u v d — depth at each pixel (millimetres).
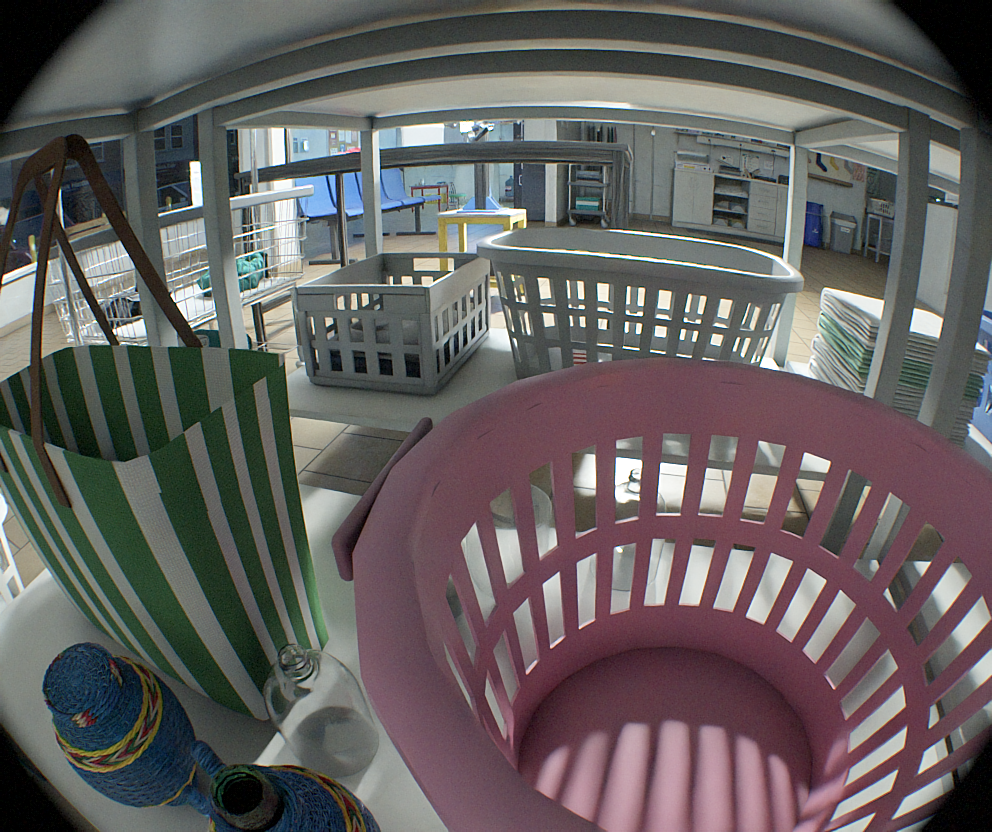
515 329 970
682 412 401
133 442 472
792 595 397
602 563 429
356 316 972
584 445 387
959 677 196
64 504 265
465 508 300
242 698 358
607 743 378
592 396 381
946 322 421
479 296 1297
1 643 379
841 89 451
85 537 290
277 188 3248
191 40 340
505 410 329
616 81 775
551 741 383
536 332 942
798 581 392
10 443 269
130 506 243
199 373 402
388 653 160
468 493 303
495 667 337
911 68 298
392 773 357
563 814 108
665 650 466
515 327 967
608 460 401
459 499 293
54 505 286
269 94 649
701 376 390
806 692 370
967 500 246
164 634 331
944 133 414
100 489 240
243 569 326
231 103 667
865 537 337
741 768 335
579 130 7055
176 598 285
